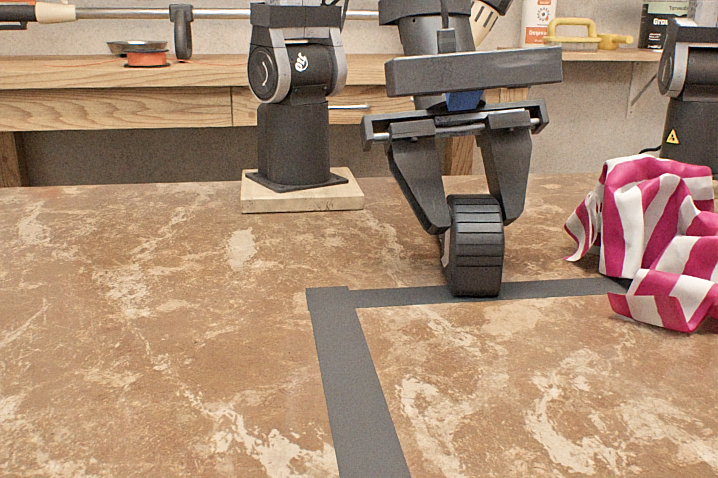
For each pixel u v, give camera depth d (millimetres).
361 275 553
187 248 608
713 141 798
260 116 762
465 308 495
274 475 317
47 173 1817
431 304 501
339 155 1936
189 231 653
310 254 598
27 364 410
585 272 565
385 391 388
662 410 371
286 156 730
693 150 803
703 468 324
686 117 798
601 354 431
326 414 365
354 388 390
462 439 345
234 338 446
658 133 2081
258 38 696
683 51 774
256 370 408
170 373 403
